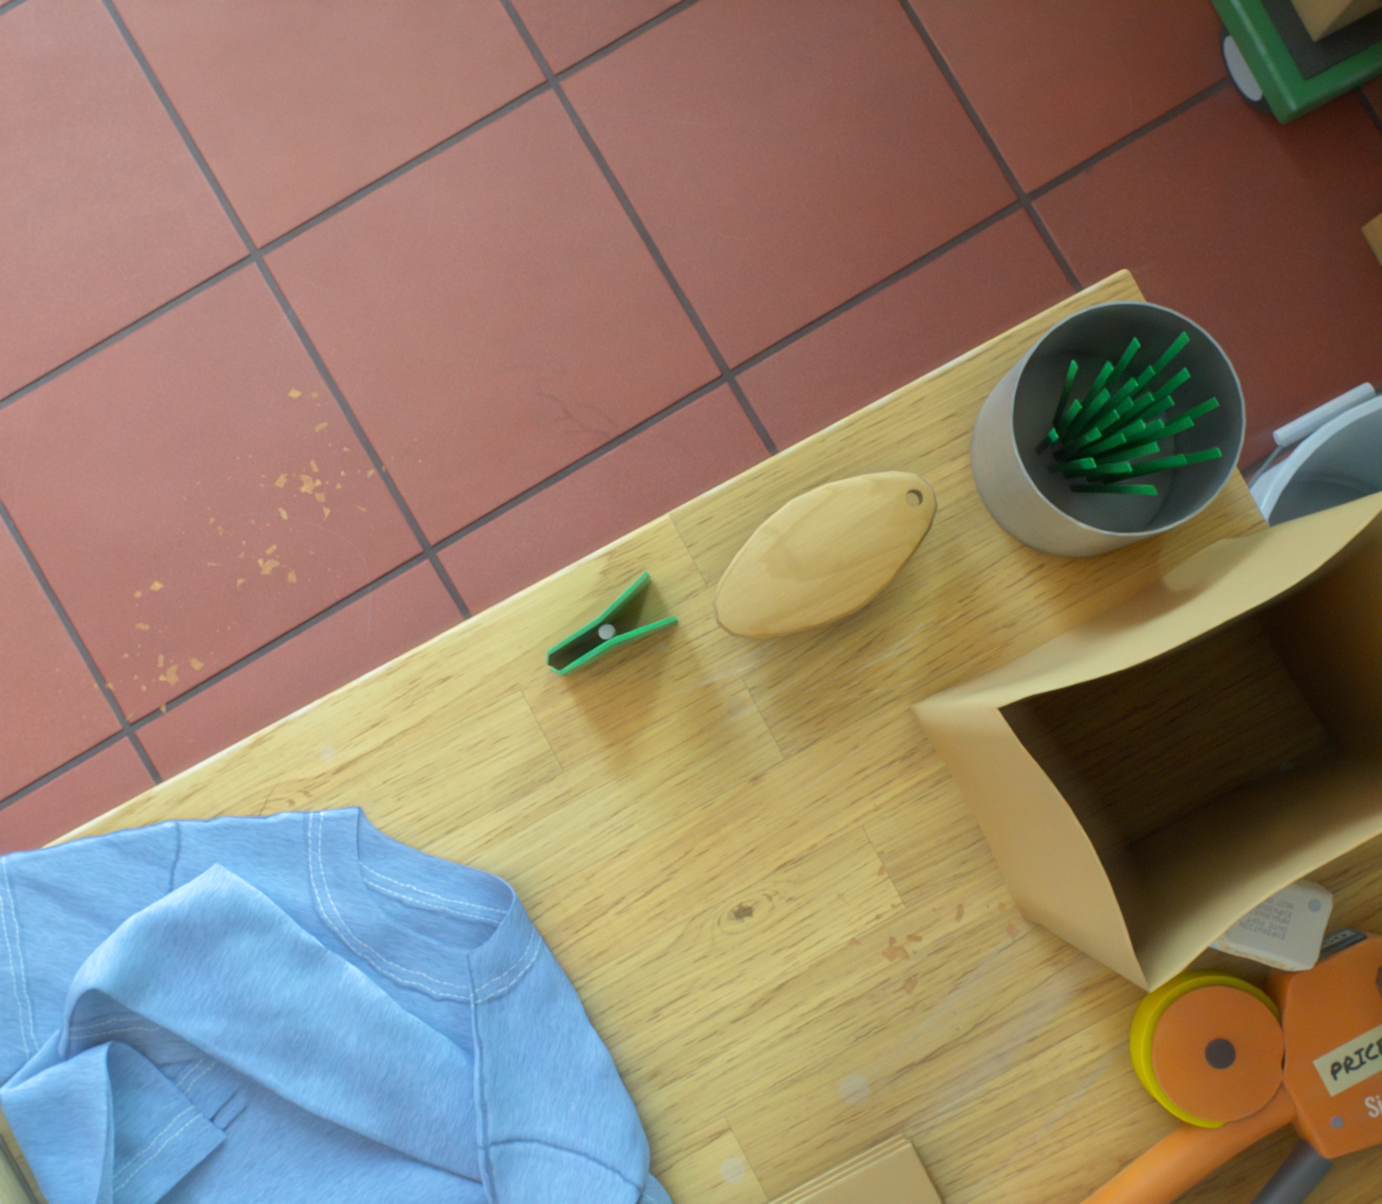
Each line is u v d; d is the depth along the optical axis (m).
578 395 1.905
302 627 1.896
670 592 1.024
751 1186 1.010
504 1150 0.987
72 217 1.914
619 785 1.019
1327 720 1.001
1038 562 1.024
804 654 1.022
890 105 1.918
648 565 1.025
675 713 1.021
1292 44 1.748
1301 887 0.916
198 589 1.897
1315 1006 0.976
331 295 1.910
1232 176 1.914
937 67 1.919
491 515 1.901
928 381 1.029
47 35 1.922
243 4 1.924
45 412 1.905
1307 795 0.883
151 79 1.922
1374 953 0.977
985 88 1.918
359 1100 0.999
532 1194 0.985
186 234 1.913
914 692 1.021
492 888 1.014
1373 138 1.915
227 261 1.911
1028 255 1.910
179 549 1.898
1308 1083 0.974
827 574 0.989
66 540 1.899
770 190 1.914
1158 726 1.020
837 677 1.022
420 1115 0.996
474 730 1.021
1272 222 1.911
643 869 1.017
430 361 1.907
